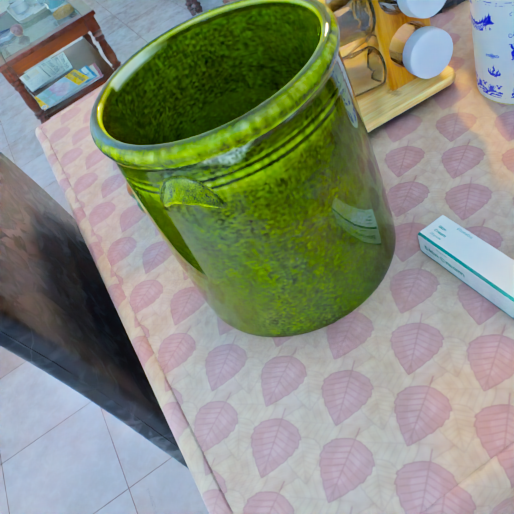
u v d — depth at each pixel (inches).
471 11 21.40
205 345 20.26
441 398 15.86
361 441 15.89
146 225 26.30
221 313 19.53
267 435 17.06
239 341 19.80
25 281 22.11
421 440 15.30
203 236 15.75
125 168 15.16
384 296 18.83
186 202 14.12
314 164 14.73
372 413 16.31
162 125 19.45
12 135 113.65
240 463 16.78
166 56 18.50
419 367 16.71
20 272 22.32
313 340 18.70
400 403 16.20
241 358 19.29
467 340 16.71
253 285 17.00
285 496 15.65
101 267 25.53
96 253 26.33
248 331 19.47
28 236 25.85
